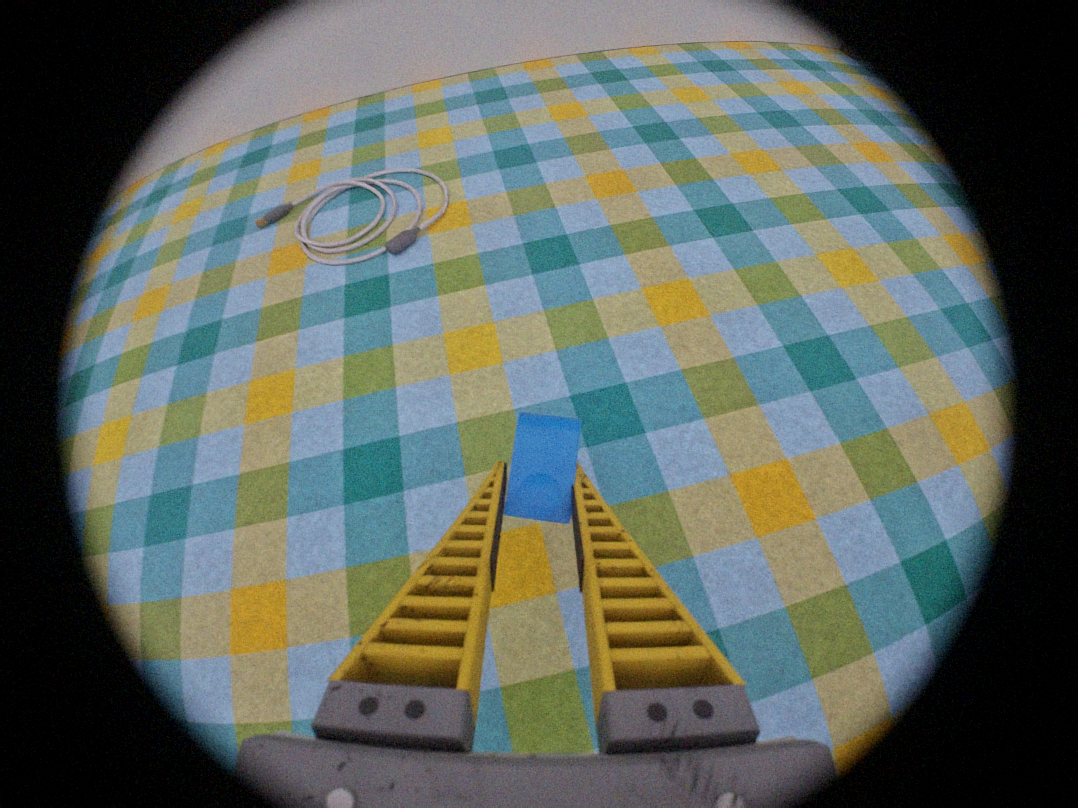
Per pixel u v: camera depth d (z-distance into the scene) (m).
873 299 0.297
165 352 0.328
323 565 0.235
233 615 0.224
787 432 0.252
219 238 0.397
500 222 0.364
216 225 0.410
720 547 0.224
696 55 0.517
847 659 0.190
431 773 0.073
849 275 0.309
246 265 0.370
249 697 0.202
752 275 0.315
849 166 0.379
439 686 0.111
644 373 0.280
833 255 0.320
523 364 0.291
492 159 0.414
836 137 0.406
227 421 0.288
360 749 0.077
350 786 0.069
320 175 0.432
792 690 0.187
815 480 0.237
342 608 0.223
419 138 0.449
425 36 0.475
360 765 0.073
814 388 0.265
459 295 0.327
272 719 0.196
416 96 0.505
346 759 0.074
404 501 0.250
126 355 0.332
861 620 0.198
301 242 0.370
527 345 0.299
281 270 0.361
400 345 0.307
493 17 0.473
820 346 0.280
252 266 0.368
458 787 0.071
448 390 0.286
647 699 0.094
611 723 0.090
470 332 0.308
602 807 0.067
